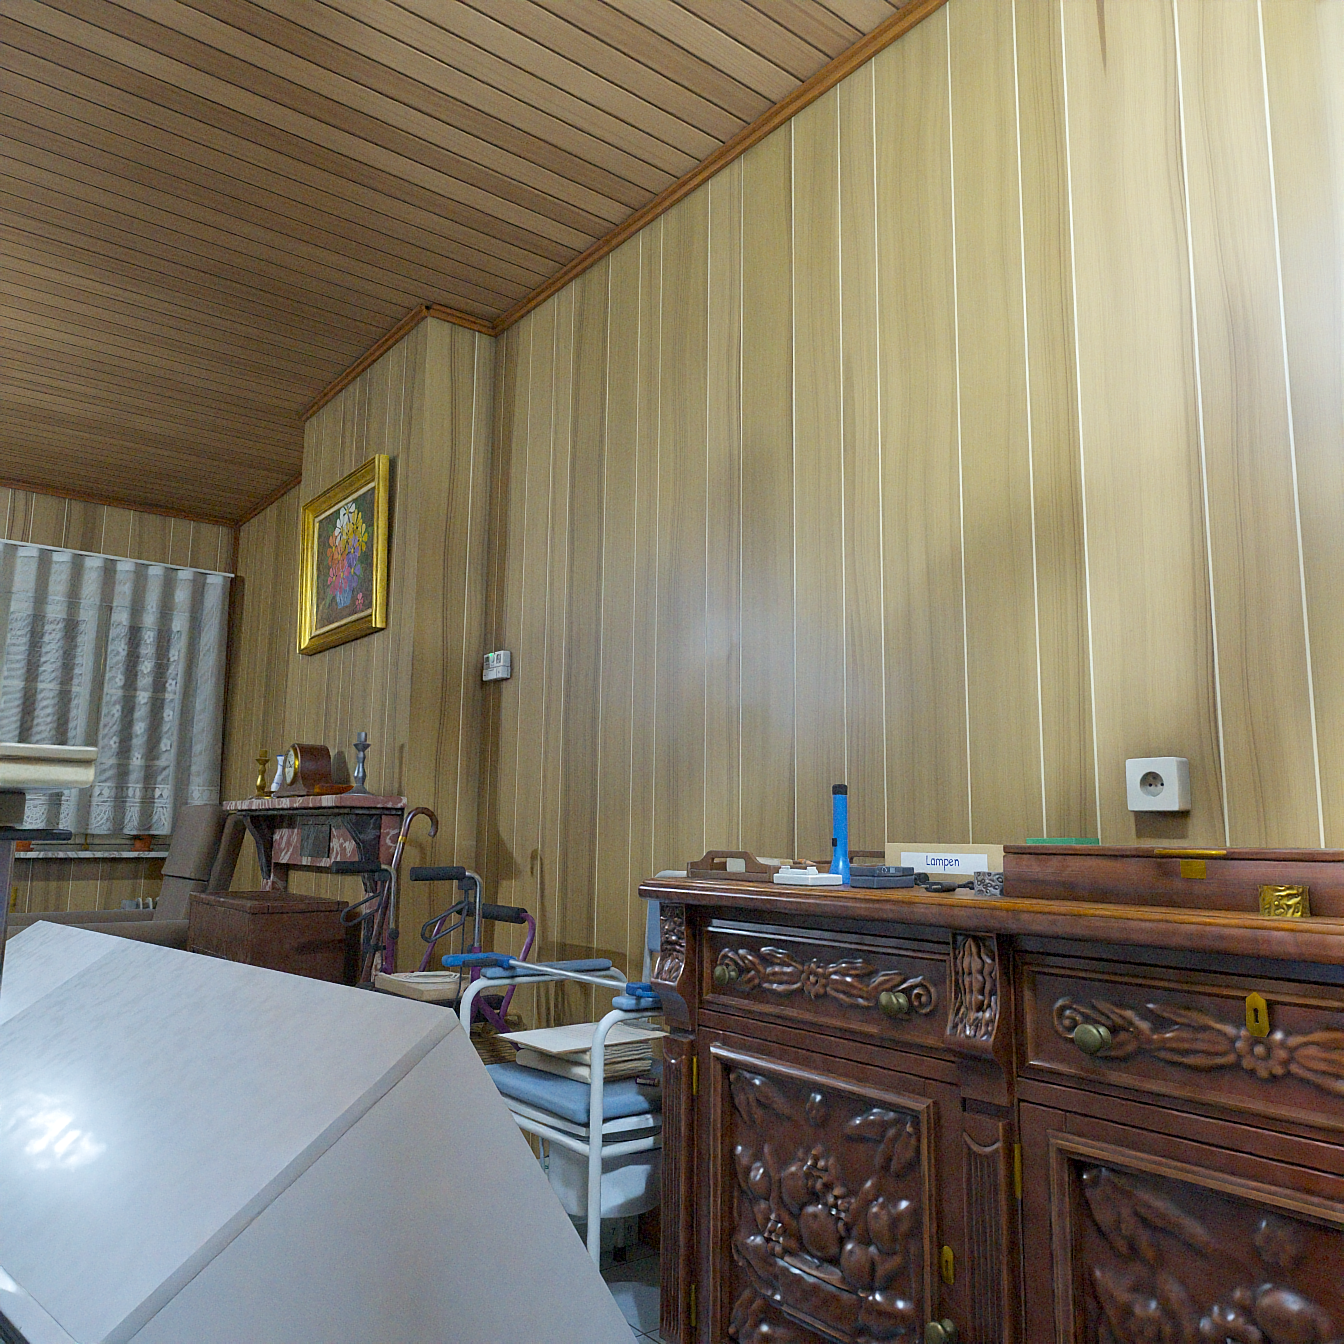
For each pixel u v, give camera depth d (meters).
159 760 5.504
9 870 0.811
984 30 2.091
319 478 4.247
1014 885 1.360
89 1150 0.934
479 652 3.509
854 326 2.295
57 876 5.327
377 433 3.791
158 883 5.608
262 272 3.328
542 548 3.273
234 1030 1.039
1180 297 1.714
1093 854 1.280
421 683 3.370
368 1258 0.833
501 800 3.321
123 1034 1.139
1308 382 1.546
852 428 2.269
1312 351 1.546
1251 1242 1.060
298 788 3.606
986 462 1.984
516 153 2.729
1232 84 1.681
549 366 3.353
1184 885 1.189
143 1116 0.952
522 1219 0.941
